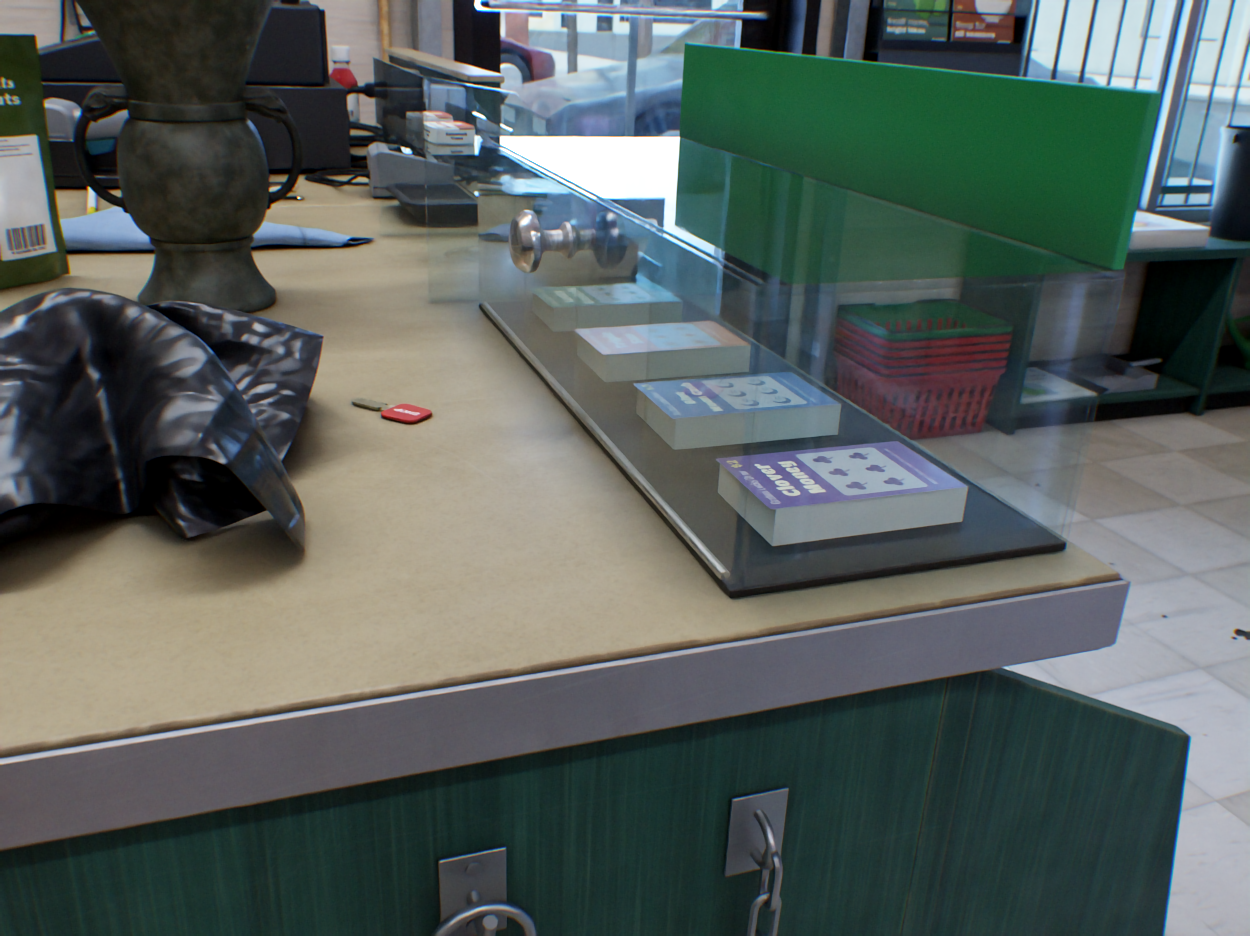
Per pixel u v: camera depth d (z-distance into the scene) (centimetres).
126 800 35.9
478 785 43.4
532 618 42.7
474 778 43.2
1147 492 293.7
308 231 103.9
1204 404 352.8
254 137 79.4
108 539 47.5
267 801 38.2
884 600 45.2
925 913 56.0
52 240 88.0
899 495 49.8
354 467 55.8
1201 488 297.7
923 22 294.5
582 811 45.7
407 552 47.4
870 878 53.5
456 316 83.5
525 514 51.5
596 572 46.4
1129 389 345.6
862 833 52.1
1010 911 61.5
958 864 58.3
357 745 38.1
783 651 43.0
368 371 70.3
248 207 79.4
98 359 49.8
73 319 49.6
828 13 296.1
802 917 53.0
